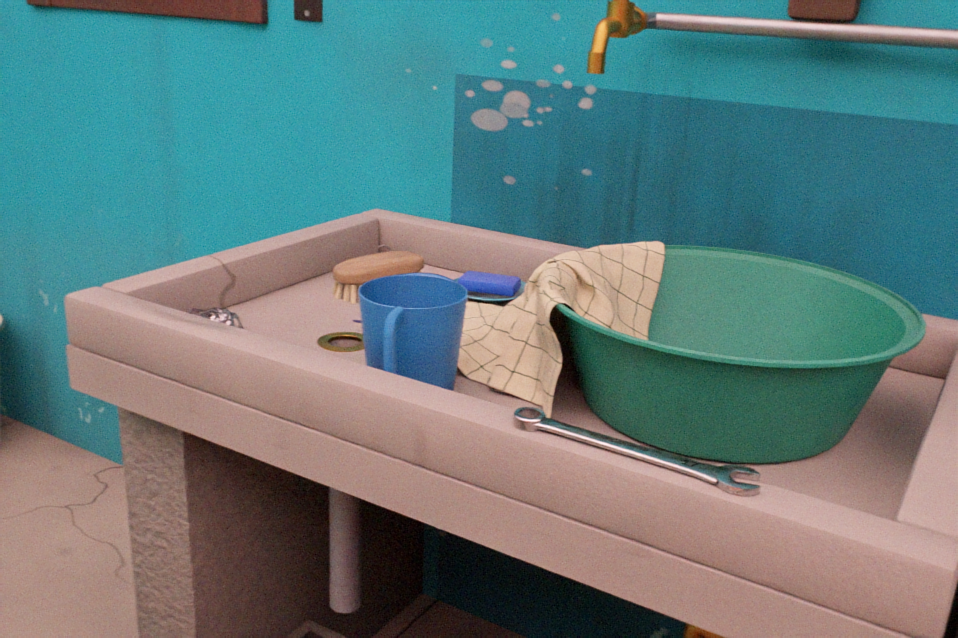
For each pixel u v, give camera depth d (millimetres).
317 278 1401
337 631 1530
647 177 1310
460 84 1427
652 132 1289
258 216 1724
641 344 840
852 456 930
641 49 1266
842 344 1052
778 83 1186
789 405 853
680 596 755
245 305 1272
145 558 1249
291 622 1414
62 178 1996
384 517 1581
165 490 1185
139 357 1042
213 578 1241
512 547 834
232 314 1174
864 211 1172
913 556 652
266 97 1637
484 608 1688
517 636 1655
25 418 2326
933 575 644
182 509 1176
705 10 1209
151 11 1714
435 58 1438
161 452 1168
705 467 743
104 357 1081
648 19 1176
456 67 1423
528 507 812
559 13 1314
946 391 932
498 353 1118
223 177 1744
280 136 1644
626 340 849
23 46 1947
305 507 1383
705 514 724
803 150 1191
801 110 1180
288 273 1347
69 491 2044
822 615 695
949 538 672
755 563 712
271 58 1608
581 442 789
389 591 1648
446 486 855
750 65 1198
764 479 877
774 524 696
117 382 1076
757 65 1193
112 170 1904
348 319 1238
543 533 811
